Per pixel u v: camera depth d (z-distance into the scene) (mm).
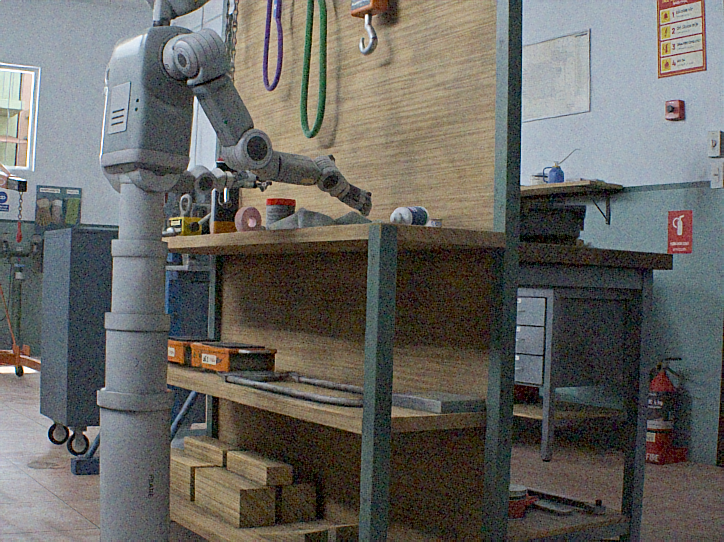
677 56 4592
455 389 2165
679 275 4576
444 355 2202
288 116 2833
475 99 2135
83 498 3334
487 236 1987
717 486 3854
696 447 4448
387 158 2410
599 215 5026
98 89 9668
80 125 9578
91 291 4124
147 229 2028
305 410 2059
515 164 2025
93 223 9673
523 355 4592
